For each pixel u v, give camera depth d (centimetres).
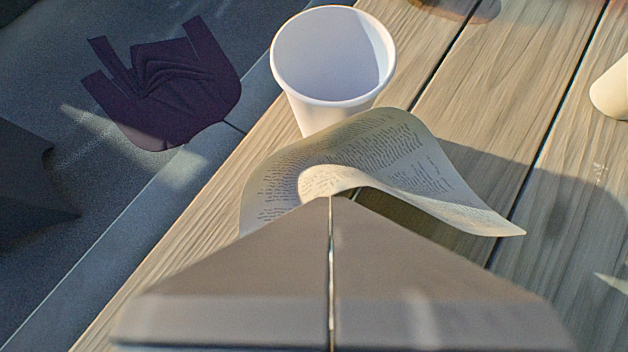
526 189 27.2
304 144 23.4
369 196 27.3
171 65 139.0
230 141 126.6
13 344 101.7
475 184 27.4
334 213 8.4
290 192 27.5
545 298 23.9
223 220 26.9
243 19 150.5
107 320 24.3
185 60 140.5
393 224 7.0
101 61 143.6
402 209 26.8
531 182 27.4
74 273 109.4
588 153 28.2
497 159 28.2
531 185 27.2
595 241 25.4
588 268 24.6
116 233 114.1
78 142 128.4
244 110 131.8
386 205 27.0
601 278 24.3
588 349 22.6
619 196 26.7
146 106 133.5
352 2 152.5
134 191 119.8
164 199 118.4
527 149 28.5
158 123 130.2
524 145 28.6
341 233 6.2
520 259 25.0
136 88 136.3
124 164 124.1
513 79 31.3
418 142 25.1
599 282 24.2
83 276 108.9
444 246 25.6
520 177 27.5
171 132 128.5
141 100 134.7
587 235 25.6
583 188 27.0
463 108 30.2
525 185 27.6
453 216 19.6
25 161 105.3
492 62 32.1
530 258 25.0
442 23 34.2
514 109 30.0
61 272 109.6
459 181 24.0
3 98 137.6
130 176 122.2
